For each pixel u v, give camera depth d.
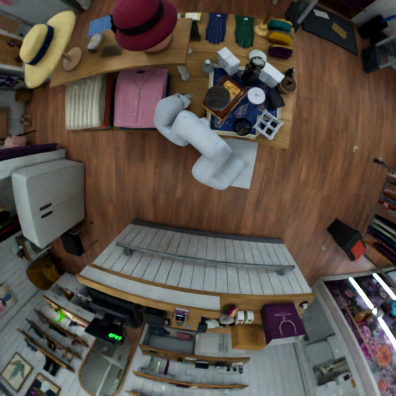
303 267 1.931
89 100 0.641
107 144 1.669
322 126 1.337
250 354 1.814
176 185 1.742
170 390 1.224
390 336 0.588
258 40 0.596
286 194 1.635
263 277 1.209
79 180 1.749
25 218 1.111
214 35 0.609
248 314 1.006
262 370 1.505
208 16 0.568
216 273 1.244
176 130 0.494
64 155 1.735
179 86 0.742
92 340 1.694
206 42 0.637
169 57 0.491
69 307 1.850
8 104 1.218
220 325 1.115
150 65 0.514
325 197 1.582
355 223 1.625
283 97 0.696
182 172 1.689
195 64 0.691
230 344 1.763
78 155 1.750
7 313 1.198
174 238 1.674
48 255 2.559
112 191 1.855
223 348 1.707
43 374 0.770
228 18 0.562
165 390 1.214
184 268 1.269
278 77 0.577
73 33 1.153
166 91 0.713
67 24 0.277
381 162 1.188
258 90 0.667
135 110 0.709
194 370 1.564
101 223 2.038
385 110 1.046
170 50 0.480
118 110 0.716
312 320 2.404
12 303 1.376
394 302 0.864
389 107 1.007
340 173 1.463
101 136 1.644
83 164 1.751
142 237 1.613
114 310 0.994
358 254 1.239
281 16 0.945
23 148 1.124
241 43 0.612
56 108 1.558
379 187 1.403
